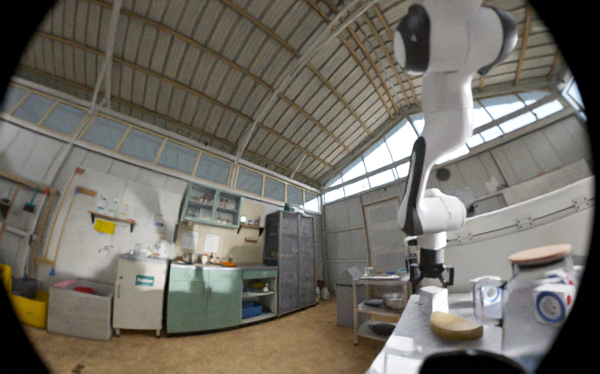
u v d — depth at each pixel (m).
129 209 1.425
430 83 0.203
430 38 0.121
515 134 1.077
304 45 1.797
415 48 0.143
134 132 1.912
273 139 3.152
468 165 1.770
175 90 1.858
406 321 0.285
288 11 1.384
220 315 1.394
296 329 1.580
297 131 3.116
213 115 2.413
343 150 3.848
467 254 0.371
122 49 1.063
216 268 1.571
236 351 1.038
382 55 1.945
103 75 1.161
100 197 1.180
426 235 0.342
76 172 0.952
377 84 2.451
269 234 2.733
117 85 1.385
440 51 0.126
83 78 0.996
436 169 2.240
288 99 2.506
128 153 2.293
